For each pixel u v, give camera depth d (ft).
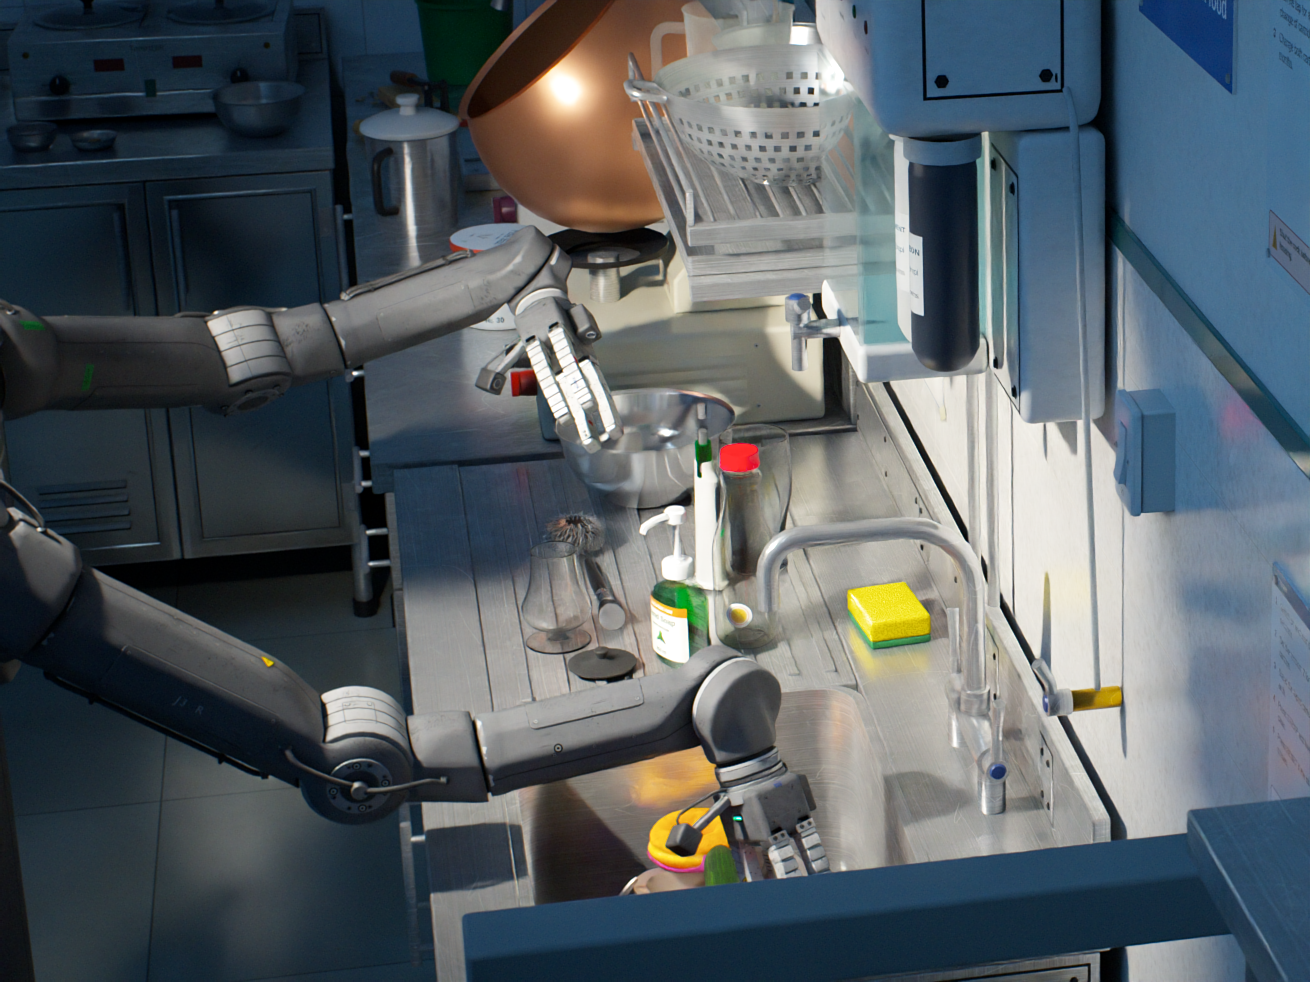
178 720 9.304
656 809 11.072
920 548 12.001
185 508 18.205
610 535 12.391
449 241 14.669
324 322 11.752
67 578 9.056
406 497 12.733
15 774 16.863
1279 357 7.532
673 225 11.256
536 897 11.057
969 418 10.953
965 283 8.975
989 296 9.459
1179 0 8.131
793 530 9.985
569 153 12.959
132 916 15.433
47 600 8.996
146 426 17.997
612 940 6.658
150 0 18.844
